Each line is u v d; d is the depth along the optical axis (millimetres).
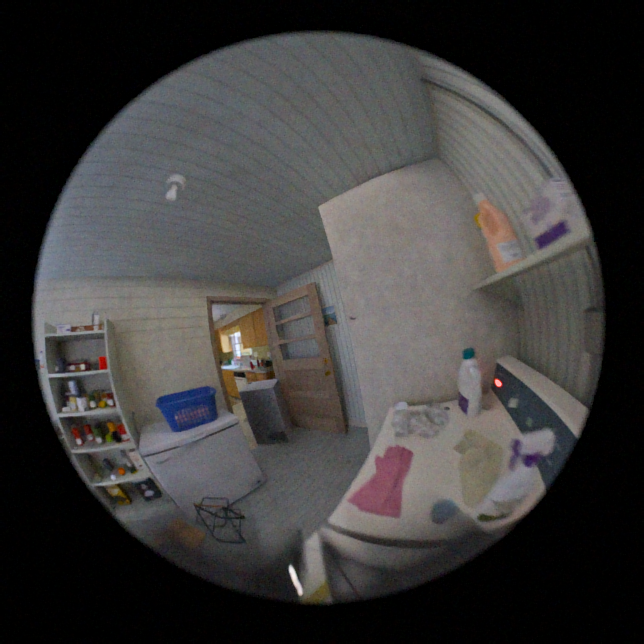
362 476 347
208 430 839
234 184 629
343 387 2009
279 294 2591
